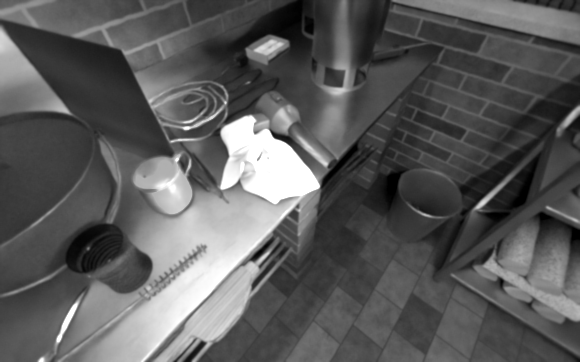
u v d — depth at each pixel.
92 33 0.651
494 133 1.138
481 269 1.167
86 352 0.404
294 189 0.578
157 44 0.784
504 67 0.977
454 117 1.207
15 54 0.521
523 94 0.989
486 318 1.185
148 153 0.628
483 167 1.263
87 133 0.480
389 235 1.448
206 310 0.851
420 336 1.145
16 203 0.380
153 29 0.755
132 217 0.554
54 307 0.445
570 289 0.946
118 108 0.528
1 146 0.455
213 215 0.554
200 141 0.699
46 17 0.575
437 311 1.206
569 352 1.020
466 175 1.347
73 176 0.414
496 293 1.140
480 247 0.977
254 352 1.116
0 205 0.377
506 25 0.895
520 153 1.120
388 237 1.441
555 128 0.946
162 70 0.808
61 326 0.419
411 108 1.316
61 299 0.453
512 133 1.093
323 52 0.764
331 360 1.095
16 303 0.450
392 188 1.650
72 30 0.619
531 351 1.105
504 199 1.293
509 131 1.096
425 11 1.029
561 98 0.927
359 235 1.451
